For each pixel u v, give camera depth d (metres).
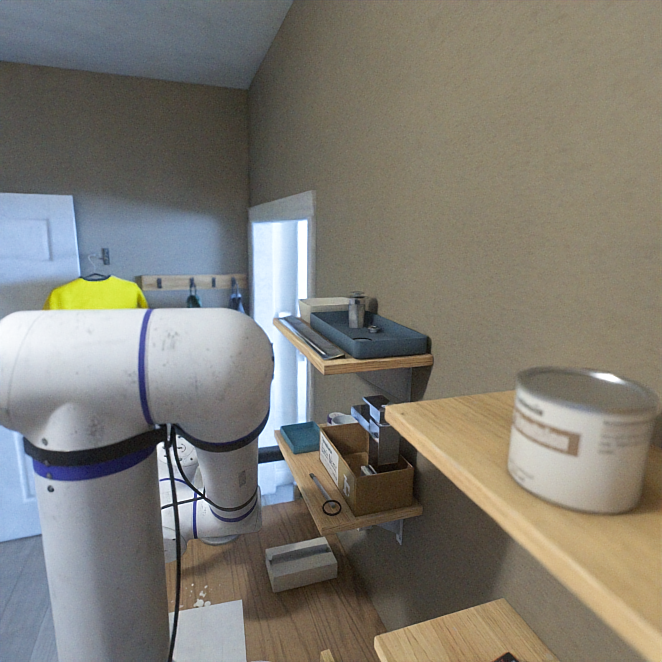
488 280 0.681
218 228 2.761
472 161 0.702
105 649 0.513
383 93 0.980
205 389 0.469
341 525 0.851
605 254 0.493
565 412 0.330
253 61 2.206
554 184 0.554
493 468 0.400
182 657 1.032
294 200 1.695
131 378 0.452
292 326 1.053
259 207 2.386
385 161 0.988
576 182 0.523
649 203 0.444
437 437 0.459
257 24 1.808
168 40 1.977
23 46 2.071
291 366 3.106
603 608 0.266
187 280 2.748
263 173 2.319
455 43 0.728
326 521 0.854
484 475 0.388
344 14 1.168
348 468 0.890
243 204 2.779
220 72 2.369
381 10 0.969
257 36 1.920
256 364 0.491
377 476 0.866
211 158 2.666
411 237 0.897
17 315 0.469
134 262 2.647
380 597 1.143
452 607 0.824
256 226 2.733
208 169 2.673
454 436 0.462
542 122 0.567
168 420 0.491
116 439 0.475
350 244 1.213
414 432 0.476
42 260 2.400
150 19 1.781
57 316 0.471
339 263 1.303
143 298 2.652
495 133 0.649
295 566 1.252
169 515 0.896
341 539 1.418
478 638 0.613
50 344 0.444
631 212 0.462
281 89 1.858
